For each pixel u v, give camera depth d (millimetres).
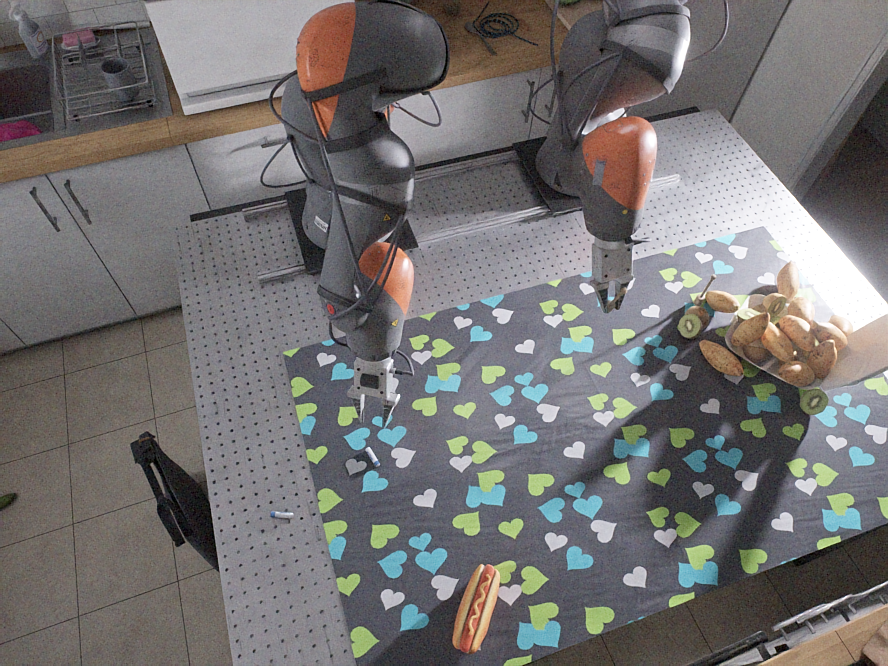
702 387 1440
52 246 2076
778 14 2403
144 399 2396
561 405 1406
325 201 1500
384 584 1192
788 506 1294
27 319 2290
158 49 2110
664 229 1703
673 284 1600
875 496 1310
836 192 3098
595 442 1360
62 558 2075
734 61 2524
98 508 2167
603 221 1110
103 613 1989
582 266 1630
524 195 1759
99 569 2060
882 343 1362
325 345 1476
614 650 1968
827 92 2343
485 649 1136
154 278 2350
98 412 2362
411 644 1138
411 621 1158
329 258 1054
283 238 1652
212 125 1914
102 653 1928
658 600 1189
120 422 2342
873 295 1602
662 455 1348
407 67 926
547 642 1145
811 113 2432
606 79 1043
